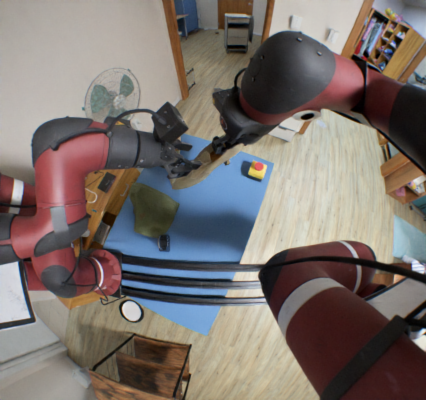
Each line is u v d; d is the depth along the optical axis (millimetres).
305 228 1525
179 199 719
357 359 53
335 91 130
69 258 310
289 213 1577
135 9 661
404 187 1558
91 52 655
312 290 159
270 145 1833
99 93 722
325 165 1751
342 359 64
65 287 276
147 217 673
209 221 687
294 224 1541
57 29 306
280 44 103
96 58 727
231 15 1842
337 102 146
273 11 708
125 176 1158
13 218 123
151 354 1107
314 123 1970
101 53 735
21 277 192
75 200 187
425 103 56
